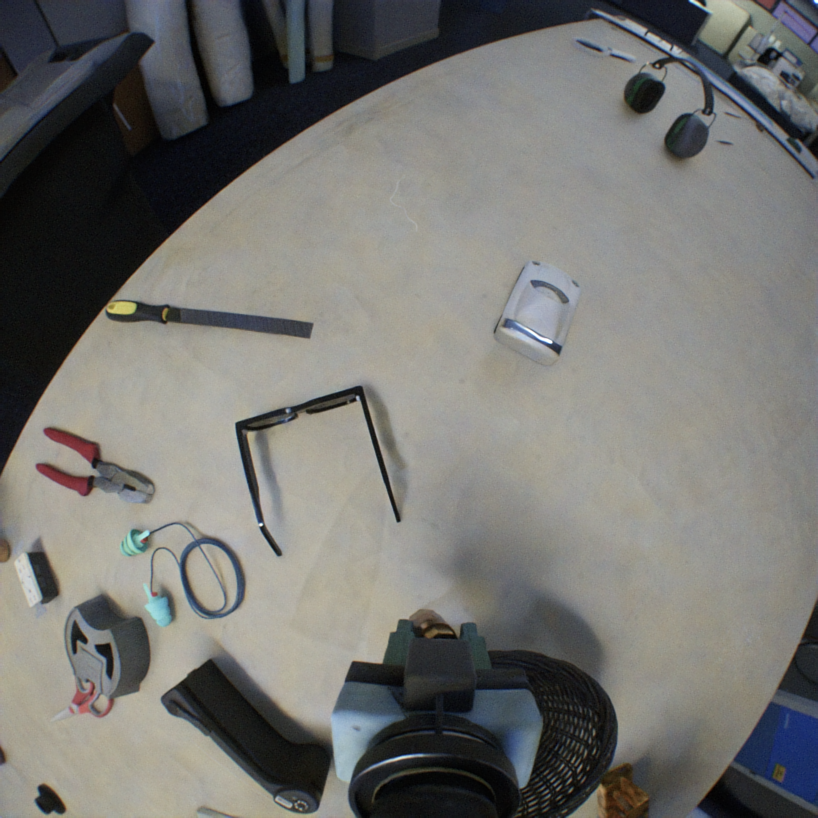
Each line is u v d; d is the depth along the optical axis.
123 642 0.288
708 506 0.428
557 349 0.402
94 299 0.657
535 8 2.360
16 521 0.330
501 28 2.073
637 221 0.525
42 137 0.268
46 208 0.393
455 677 0.139
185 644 0.337
